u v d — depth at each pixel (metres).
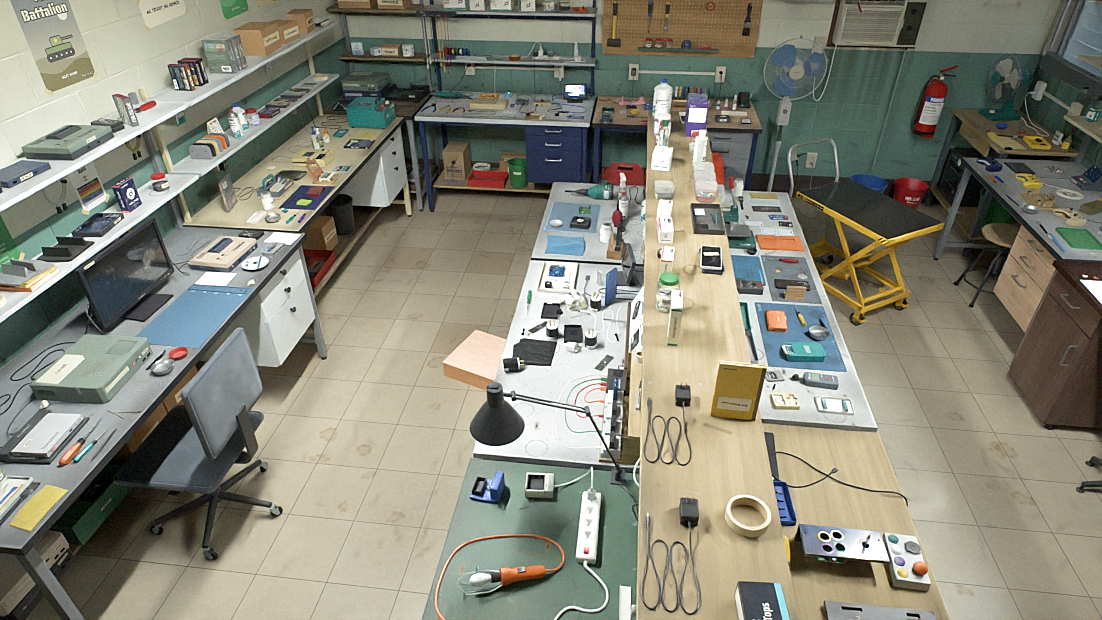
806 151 5.412
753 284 2.971
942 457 3.235
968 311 4.249
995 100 5.023
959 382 3.687
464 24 5.191
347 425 3.434
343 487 3.100
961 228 4.864
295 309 3.413
